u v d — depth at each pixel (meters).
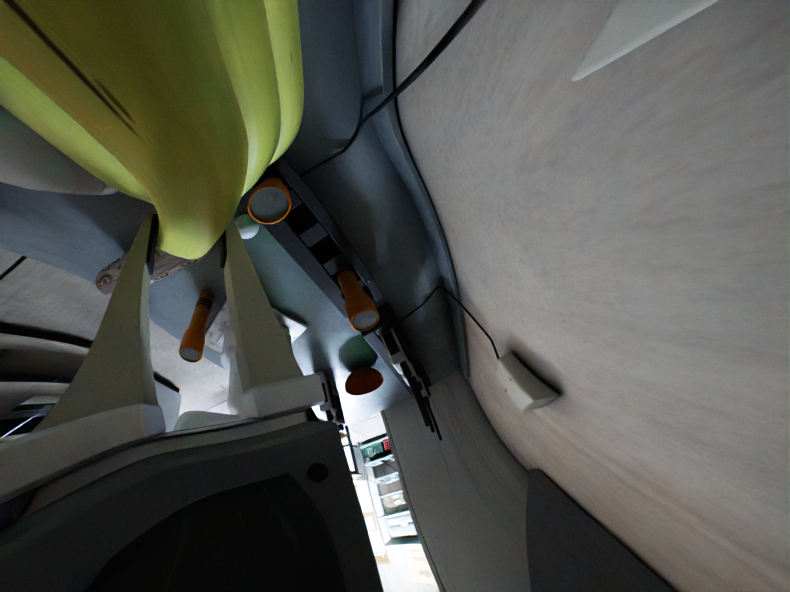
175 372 1.989
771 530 0.215
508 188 0.159
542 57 0.127
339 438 0.067
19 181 0.176
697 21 0.105
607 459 0.276
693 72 0.107
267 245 0.402
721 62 0.105
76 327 1.425
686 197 0.117
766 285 0.122
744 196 0.112
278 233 0.327
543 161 0.136
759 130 0.106
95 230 0.308
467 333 0.574
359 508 0.059
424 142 0.216
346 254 0.368
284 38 0.071
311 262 0.369
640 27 0.088
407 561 2.725
